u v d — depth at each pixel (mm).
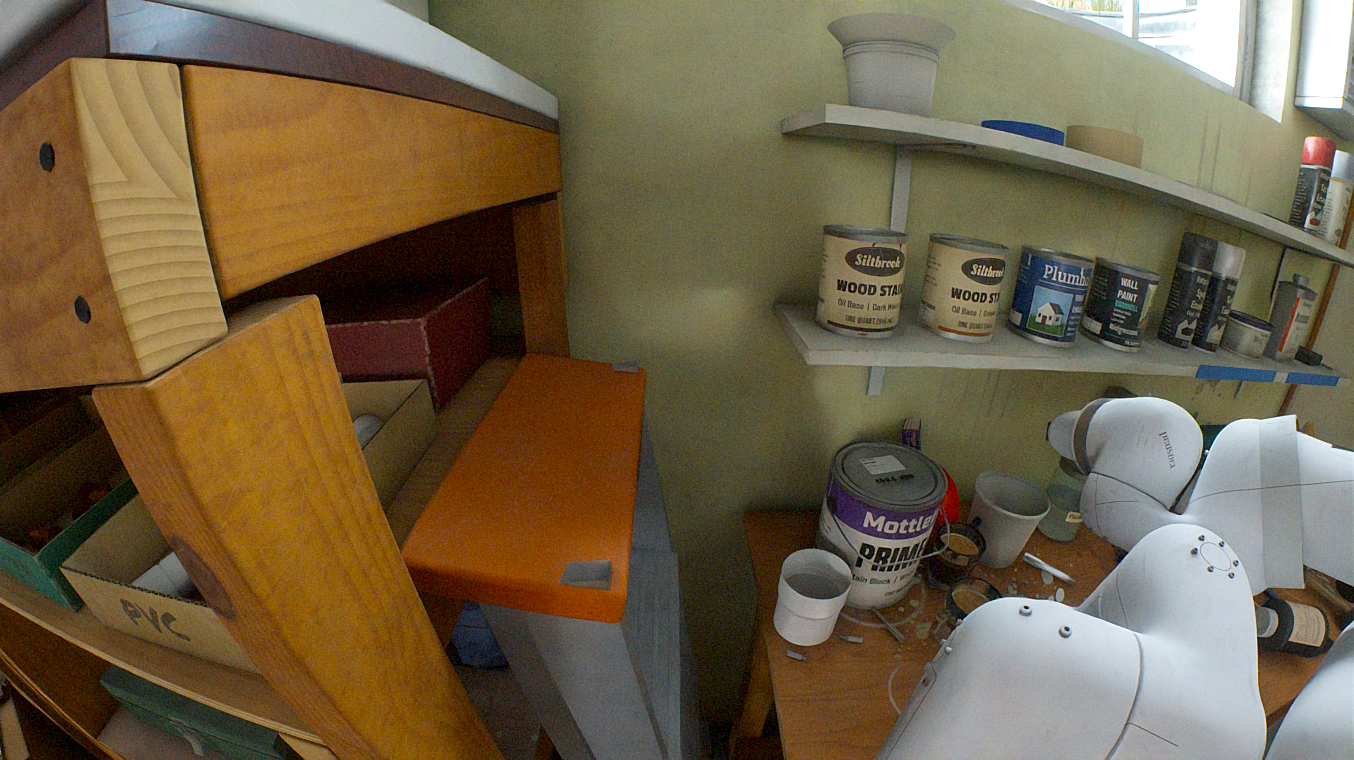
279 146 135
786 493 863
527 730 594
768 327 721
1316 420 699
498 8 514
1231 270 485
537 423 447
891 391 762
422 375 488
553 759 1143
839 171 608
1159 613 157
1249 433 187
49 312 82
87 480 346
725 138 597
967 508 831
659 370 760
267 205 135
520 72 558
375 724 188
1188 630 136
